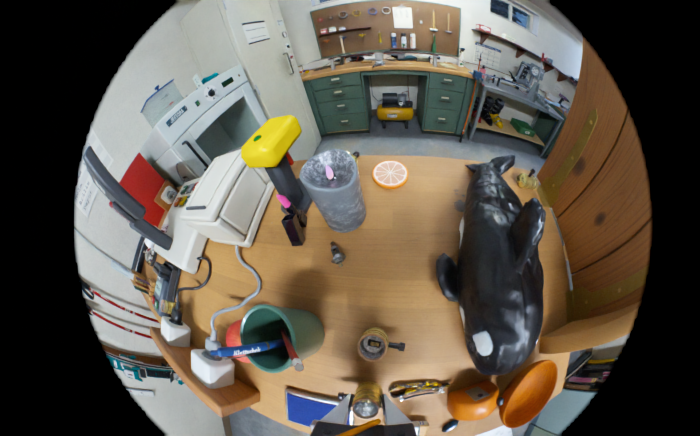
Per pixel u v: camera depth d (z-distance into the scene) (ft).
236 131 3.242
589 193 0.394
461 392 0.432
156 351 0.919
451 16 2.474
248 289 0.842
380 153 5.876
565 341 0.282
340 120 6.008
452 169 1.099
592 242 0.375
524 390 0.315
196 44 0.970
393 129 6.621
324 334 0.688
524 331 0.341
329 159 0.747
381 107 5.956
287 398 0.492
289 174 0.883
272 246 0.968
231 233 0.787
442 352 0.589
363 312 0.737
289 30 3.520
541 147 5.176
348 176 0.703
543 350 0.397
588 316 0.271
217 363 0.454
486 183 0.730
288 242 0.968
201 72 1.706
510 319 0.389
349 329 0.703
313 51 4.591
